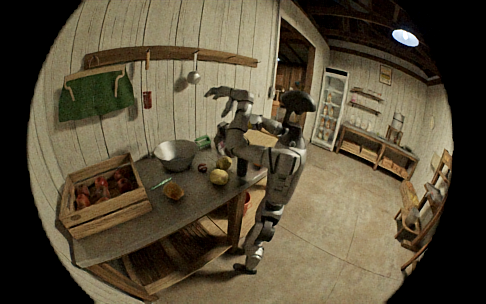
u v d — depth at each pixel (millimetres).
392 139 2346
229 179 696
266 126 724
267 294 740
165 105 830
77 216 238
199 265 812
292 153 449
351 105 3020
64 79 263
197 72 818
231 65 1081
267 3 1024
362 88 2547
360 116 2913
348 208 1588
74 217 226
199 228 1104
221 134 736
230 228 943
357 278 668
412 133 1834
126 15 397
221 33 890
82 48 300
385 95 2245
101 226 322
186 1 589
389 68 1905
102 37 365
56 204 232
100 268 238
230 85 1155
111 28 377
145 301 489
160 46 633
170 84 801
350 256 937
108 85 487
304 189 1989
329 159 2881
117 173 543
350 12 1082
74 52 269
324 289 690
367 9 1213
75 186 395
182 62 796
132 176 643
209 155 953
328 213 1549
